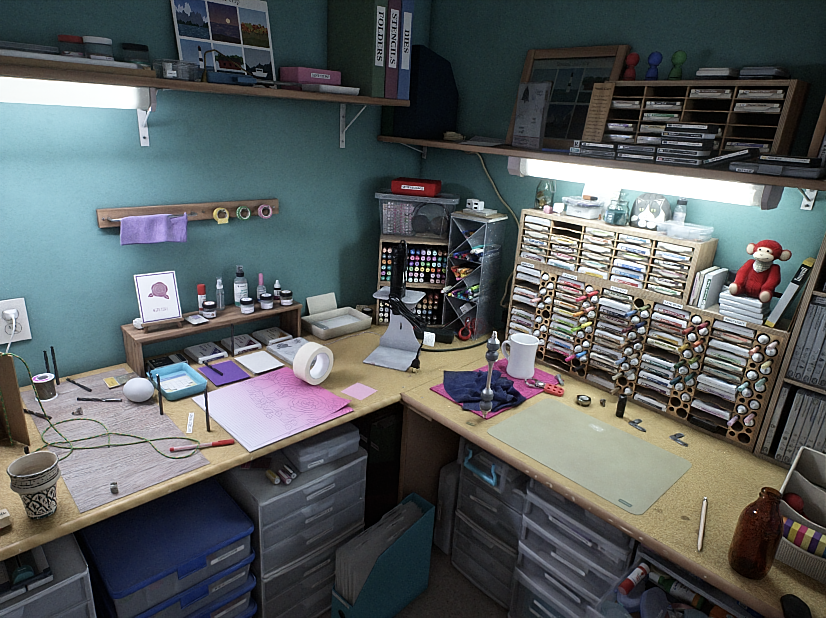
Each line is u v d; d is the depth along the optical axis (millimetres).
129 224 1496
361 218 2115
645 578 1302
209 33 1532
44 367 1515
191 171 1629
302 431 1358
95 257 1521
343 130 1942
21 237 1393
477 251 1836
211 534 1413
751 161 1278
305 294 2039
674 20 1456
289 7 1687
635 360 1564
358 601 1583
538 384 1645
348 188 2033
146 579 1267
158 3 1448
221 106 1634
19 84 1121
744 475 1293
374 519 2032
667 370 1512
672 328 1476
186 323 1649
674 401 1530
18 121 1322
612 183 1420
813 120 1283
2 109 1296
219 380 1570
